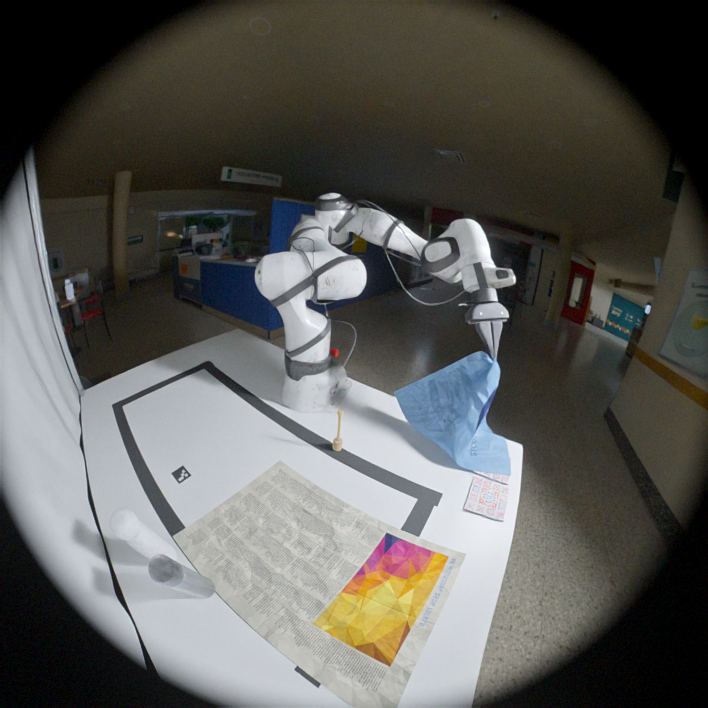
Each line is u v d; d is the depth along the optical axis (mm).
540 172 2654
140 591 133
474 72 1036
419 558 290
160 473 352
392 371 2451
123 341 2294
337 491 423
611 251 3998
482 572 243
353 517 370
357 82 1603
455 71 1106
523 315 6267
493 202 6082
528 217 6126
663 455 685
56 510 109
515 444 550
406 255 6236
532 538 784
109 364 1775
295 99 1991
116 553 161
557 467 1244
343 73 1425
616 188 1645
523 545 761
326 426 593
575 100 803
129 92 902
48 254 2782
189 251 4019
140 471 332
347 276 523
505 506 366
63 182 1928
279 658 118
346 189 8832
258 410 610
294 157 4757
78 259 3761
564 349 3907
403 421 636
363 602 215
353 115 2532
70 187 2251
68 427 273
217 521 306
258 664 105
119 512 147
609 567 443
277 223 2324
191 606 148
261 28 694
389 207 12601
